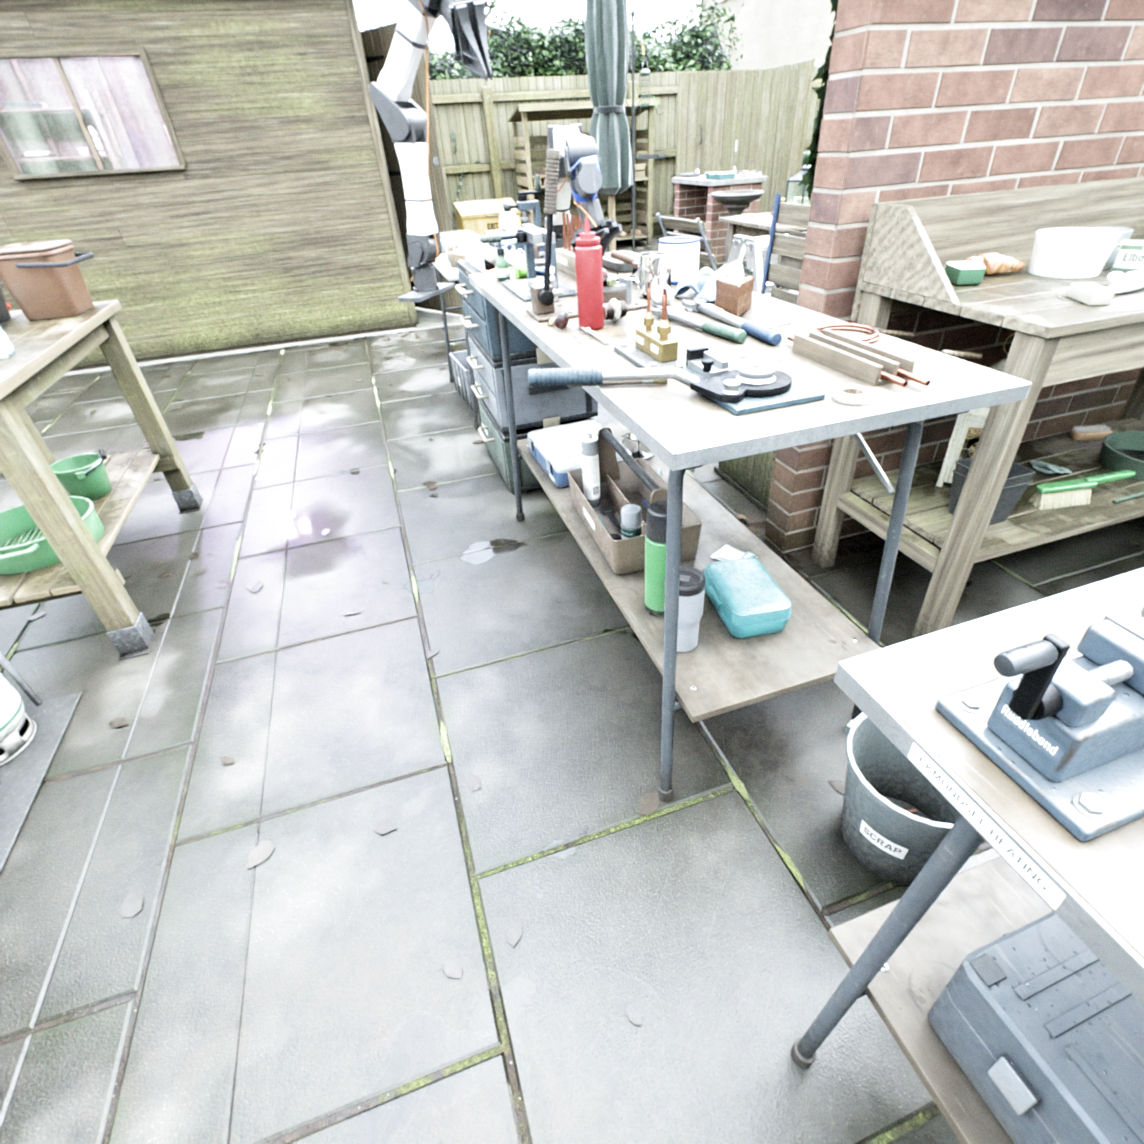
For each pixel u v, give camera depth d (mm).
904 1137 895
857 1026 1006
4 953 1166
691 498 1854
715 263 3378
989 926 838
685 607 1229
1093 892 383
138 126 6124
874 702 522
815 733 1493
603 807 1356
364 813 1374
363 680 1718
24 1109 971
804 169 3369
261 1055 1013
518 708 1605
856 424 867
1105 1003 631
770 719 1535
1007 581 1939
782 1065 969
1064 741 413
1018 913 850
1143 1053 598
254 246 4398
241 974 1116
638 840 1290
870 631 1319
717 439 821
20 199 3882
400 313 4939
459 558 2199
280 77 3969
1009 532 1620
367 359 4348
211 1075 994
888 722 511
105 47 3645
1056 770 424
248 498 2674
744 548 1620
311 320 4764
